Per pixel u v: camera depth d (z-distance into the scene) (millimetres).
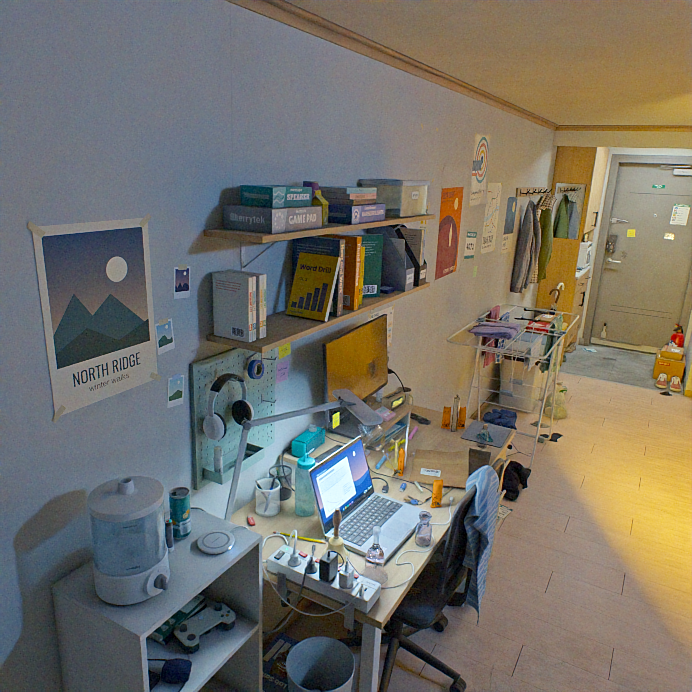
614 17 1698
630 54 2187
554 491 3586
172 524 1532
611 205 6297
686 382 5343
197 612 1662
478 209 3747
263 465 2077
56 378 1287
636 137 5017
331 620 2488
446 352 3688
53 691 1434
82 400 1357
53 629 1401
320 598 1594
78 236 1273
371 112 2311
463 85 3051
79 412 1357
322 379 2344
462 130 3240
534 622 2525
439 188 3091
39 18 1120
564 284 5795
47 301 1236
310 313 1899
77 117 1224
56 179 1207
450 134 3093
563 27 1836
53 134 1185
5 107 1094
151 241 1455
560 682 2231
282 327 1798
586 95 3313
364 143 2306
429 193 2982
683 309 6188
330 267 1885
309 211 1710
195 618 1604
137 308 1451
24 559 1298
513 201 4479
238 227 1616
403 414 2549
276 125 1805
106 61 1260
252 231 1596
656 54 2167
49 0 1130
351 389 2253
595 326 6777
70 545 1402
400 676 2227
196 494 1781
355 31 2010
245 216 1595
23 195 1153
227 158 1641
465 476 2225
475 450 2391
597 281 6541
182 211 1528
